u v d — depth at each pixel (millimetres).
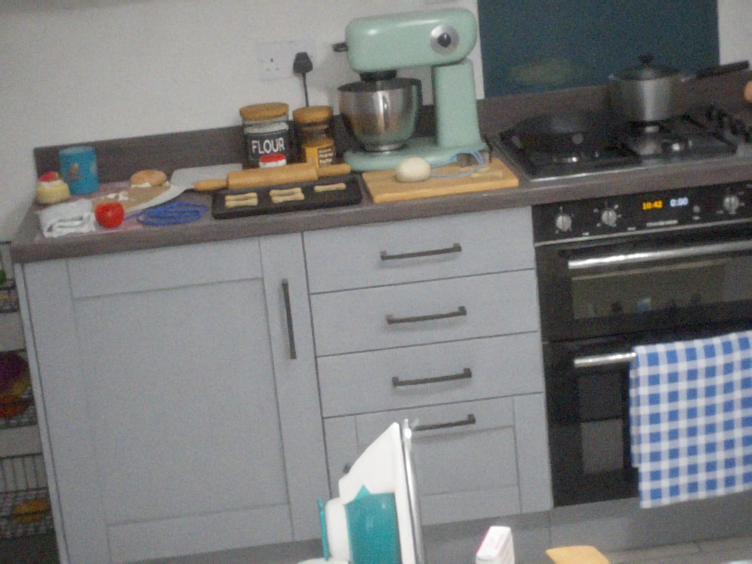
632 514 3879
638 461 3743
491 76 4115
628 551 3894
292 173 3792
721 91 4165
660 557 3848
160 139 4072
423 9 4064
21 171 4081
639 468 3693
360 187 3664
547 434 3764
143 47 4028
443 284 3626
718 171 3592
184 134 4074
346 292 3611
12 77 4020
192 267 3567
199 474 3703
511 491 3769
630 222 3625
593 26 4105
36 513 3970
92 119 4063
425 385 3684
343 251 3587
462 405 3704
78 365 3601
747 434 3692
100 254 3542
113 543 3717
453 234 3599
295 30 4050
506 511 3781
